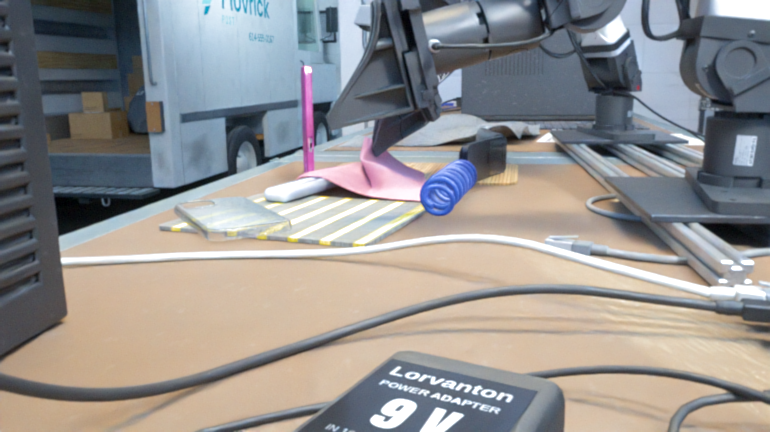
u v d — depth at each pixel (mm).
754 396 239
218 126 4710
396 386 145
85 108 5381
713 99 606
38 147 349
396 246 471
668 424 258
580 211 653
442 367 154
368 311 386
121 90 6643
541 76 1812
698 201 554
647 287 421
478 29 571
